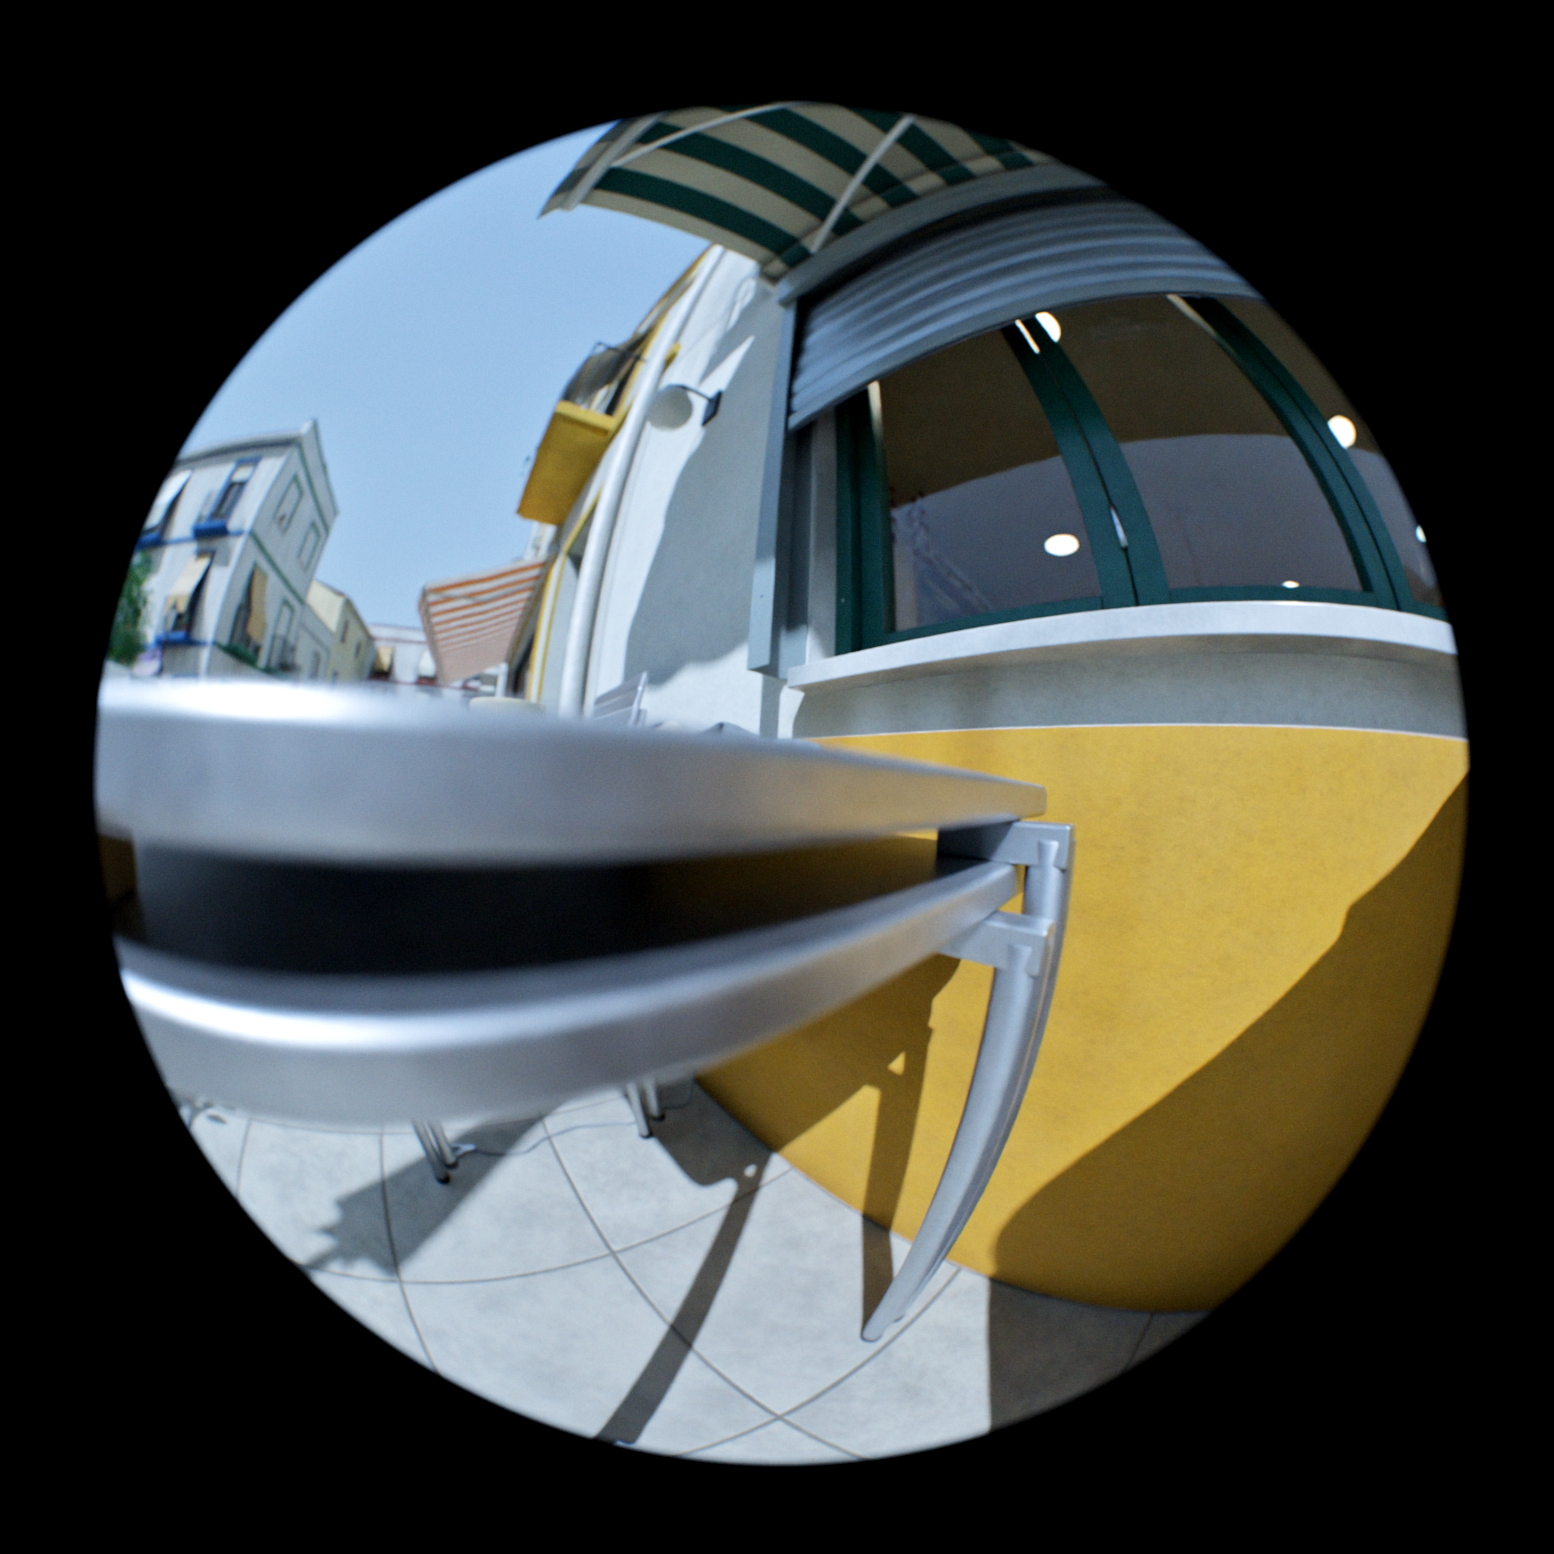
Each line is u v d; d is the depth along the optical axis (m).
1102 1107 0.258
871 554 0.635
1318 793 0.142
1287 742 0.171
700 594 0.908
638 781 0.057
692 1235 0.391
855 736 0.556
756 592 0.608
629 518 1.458
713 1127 0.694
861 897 0.129
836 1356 0.143
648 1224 0.399
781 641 0.656
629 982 0.062
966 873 0.169
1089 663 0.330
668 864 0.165
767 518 0.599
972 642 0.381
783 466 0.646
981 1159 0.152
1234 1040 0.170
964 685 0.439
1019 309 0.229
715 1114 0.739
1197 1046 0.201
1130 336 0.205
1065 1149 0.271
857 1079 0.509
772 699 0.691
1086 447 0.339
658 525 1.181
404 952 0.051
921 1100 0.427
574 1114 0.650
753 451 0.793
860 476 0.651
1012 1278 0.223
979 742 0.424
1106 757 0.319
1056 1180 0.261
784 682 0.670
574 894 0.108
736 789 0.069
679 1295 0.255
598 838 0.054
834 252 0.435
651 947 0.078
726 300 1.171
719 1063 0.776
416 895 0.080
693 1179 0.531
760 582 0.602
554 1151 0.522
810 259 0.507
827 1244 0.385
